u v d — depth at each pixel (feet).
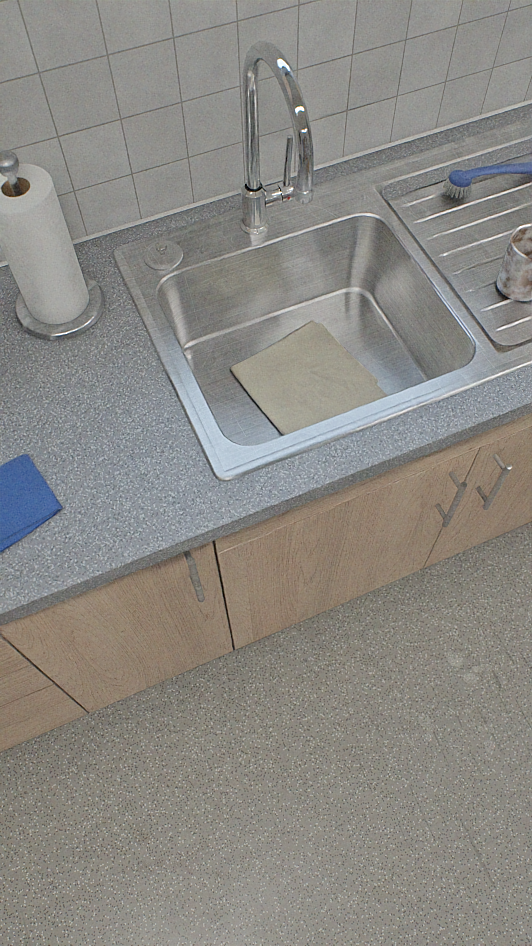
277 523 3.879
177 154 3.983
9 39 3.166
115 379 3.704
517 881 5.203
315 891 5.186
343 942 5.036
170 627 4.522
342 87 4.067
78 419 3.589
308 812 5.434
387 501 4.283
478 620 6.132
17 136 3.533
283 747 5.659
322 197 4.325
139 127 3.759
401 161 4.464
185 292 4.190
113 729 5.738
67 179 3.833
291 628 6.116
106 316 3.907
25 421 3.586
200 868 5.264
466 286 4.000
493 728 5.710
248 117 3.586
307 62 3.850
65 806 5.472
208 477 3.423
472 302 3.944
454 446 4.015
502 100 4.640
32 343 3.823
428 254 4.119
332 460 3.460
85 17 3.219
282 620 5.401
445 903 5.142
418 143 4.563
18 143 3.564
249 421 4.237
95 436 3.540
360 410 3.587
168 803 5.475
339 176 4.424
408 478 4.122
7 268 4.085
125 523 3.312
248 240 4.159
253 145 3.722
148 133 3.808
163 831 5.383
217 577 4.160
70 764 5.616
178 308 4.256
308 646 6.040
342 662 5.973
